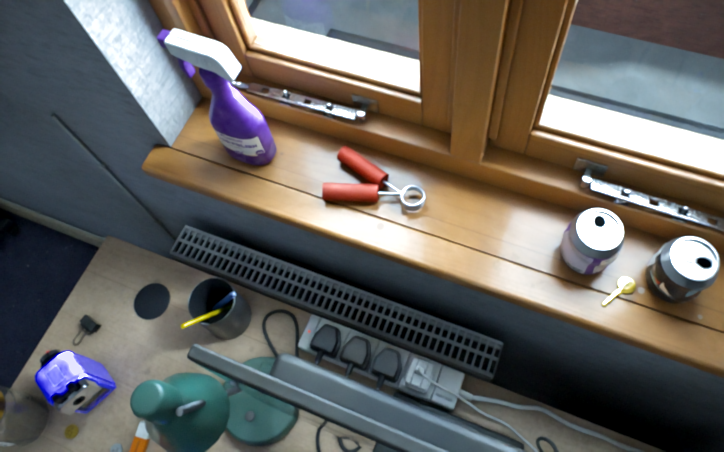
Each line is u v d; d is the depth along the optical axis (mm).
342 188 786
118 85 751
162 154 867
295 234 1008
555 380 1176
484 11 530
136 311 1015
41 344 1006
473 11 535
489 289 734
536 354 1069
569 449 863
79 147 1060
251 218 1027
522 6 539
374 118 808
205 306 978
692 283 644
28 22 694
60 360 871
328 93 814
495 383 1420
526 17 558
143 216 1339
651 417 1135
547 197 767
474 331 1097
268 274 1071
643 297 711
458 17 579
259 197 820
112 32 693
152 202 1198
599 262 680
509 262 746
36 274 1904
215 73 688
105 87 774
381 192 790
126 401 950
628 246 741
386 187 809
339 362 919
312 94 836
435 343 997
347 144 846
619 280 720
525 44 588
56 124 995
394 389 922
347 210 799
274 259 1083
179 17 737
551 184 740
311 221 796
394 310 1026
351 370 897
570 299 717
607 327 699
